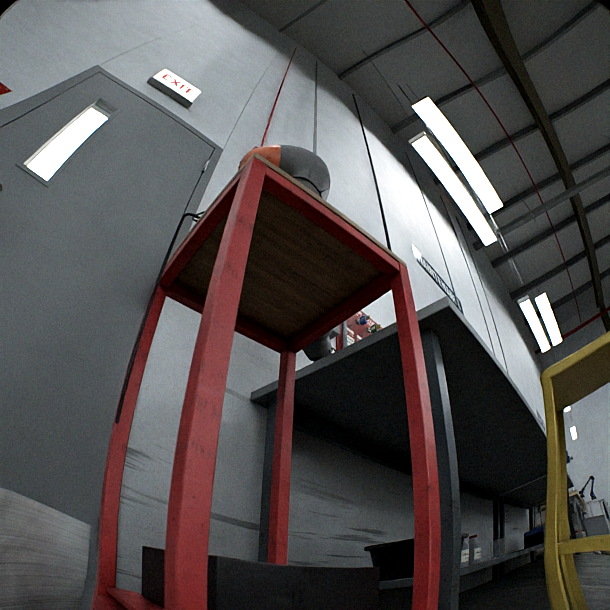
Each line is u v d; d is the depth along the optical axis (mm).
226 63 2549
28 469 653
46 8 1245
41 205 952
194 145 1735
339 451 1621
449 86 5703
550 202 6367
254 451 1287
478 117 6147
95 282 1062
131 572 735
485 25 4333
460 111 6127
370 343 1086
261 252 746
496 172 7135
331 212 662
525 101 5335
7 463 612
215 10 3228
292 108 3062
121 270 1159
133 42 1693
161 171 1483
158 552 414
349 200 2976
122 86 1461
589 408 8765
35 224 918
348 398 1325
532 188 7195
